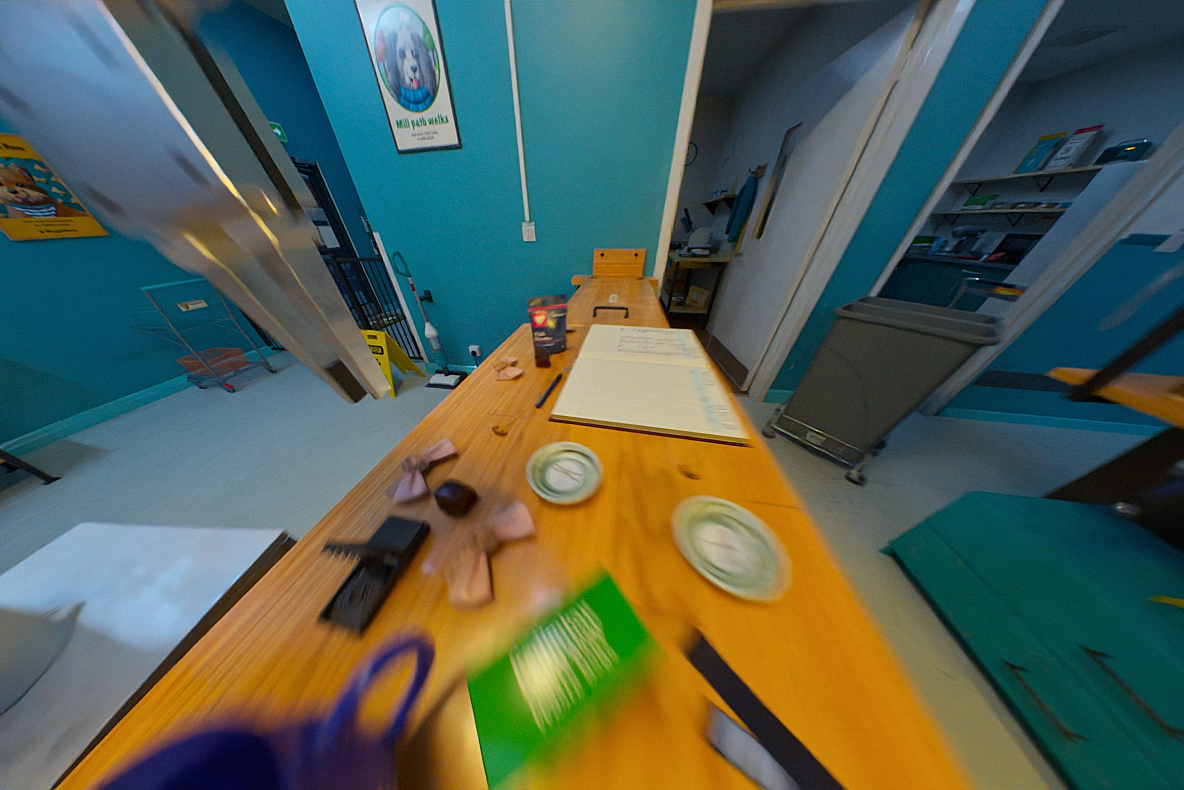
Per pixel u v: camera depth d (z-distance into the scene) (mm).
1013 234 2525
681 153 1277
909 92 1035
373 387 181
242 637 200
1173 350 1346
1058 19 1789
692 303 3533
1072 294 1305
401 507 297
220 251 126
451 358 2372
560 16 1088
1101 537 674
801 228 1577
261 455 1621
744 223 2498
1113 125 2145
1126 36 1877
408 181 1576
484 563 233
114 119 87
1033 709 635
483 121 1347
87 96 83
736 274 2333
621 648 117
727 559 238
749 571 229
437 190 1579
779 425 1608
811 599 217
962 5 879
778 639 196
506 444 382
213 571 354
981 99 1005
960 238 3167
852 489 1350
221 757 111
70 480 1458
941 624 877
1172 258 1143
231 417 1970
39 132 87
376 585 223
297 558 251
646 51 1107
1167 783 453
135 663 273
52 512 1279
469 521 282
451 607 217
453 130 1384
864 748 152
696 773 147
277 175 120
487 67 1222
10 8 69
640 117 1236
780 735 157
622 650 117
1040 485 1338
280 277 132
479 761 152
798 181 1613
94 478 1471
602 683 108
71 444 1729
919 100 1033
